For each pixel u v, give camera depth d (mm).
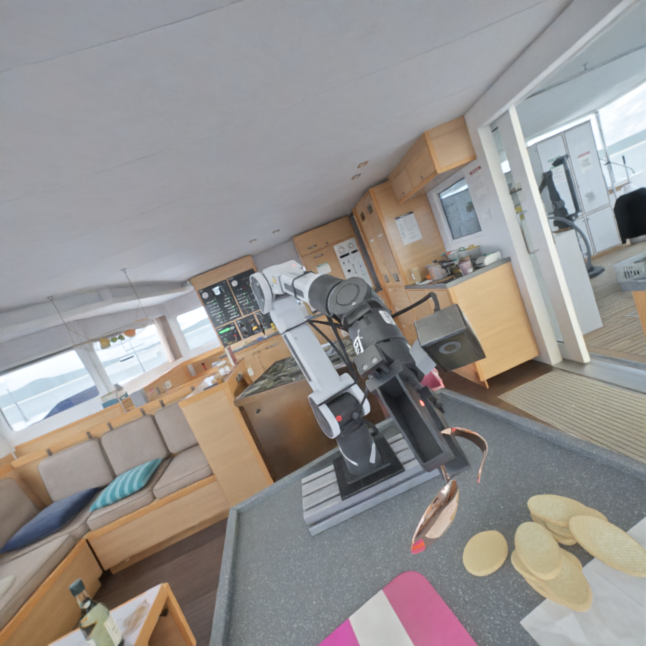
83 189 1297
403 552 475
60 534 2146
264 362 3937
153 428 2584
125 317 3661
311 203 3014
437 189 3067
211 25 815
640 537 386
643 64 3683
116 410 2816
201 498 2225
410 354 326
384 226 3244
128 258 2402
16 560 2053
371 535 526
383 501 586
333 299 414
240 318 4146
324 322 623
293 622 445
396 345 332
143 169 1321
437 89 1736
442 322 298
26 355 2822
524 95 2050
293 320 636
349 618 418
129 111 983
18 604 1722
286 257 4393
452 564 432
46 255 1792
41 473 2520
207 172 1574
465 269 2514
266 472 2263
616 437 1660
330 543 544
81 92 860
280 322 630
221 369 2481
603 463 490
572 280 2723
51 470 2519
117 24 729
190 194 1745
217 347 4371
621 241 4882
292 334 625
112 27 731
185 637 1430
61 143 1010
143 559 2248
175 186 1582
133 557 2245
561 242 2678
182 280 4024
